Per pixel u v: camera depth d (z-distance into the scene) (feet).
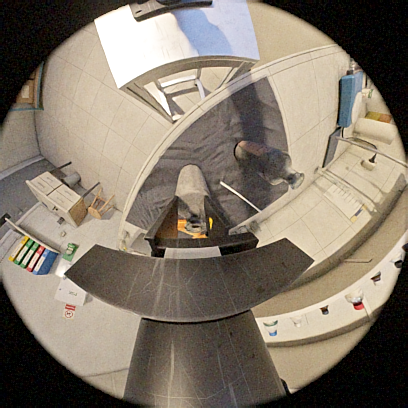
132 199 0.774
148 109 1.574
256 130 0.434
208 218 0.267
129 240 1.526
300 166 0.632
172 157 0.562
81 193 2.528
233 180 0.757
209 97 0.289
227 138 0.494
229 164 0.643
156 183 0.693
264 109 0.306
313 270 0.407
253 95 0.248
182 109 1.800
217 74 0.922
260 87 0.193
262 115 0.342
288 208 1.148
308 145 0.422
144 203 0.831
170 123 2.095
